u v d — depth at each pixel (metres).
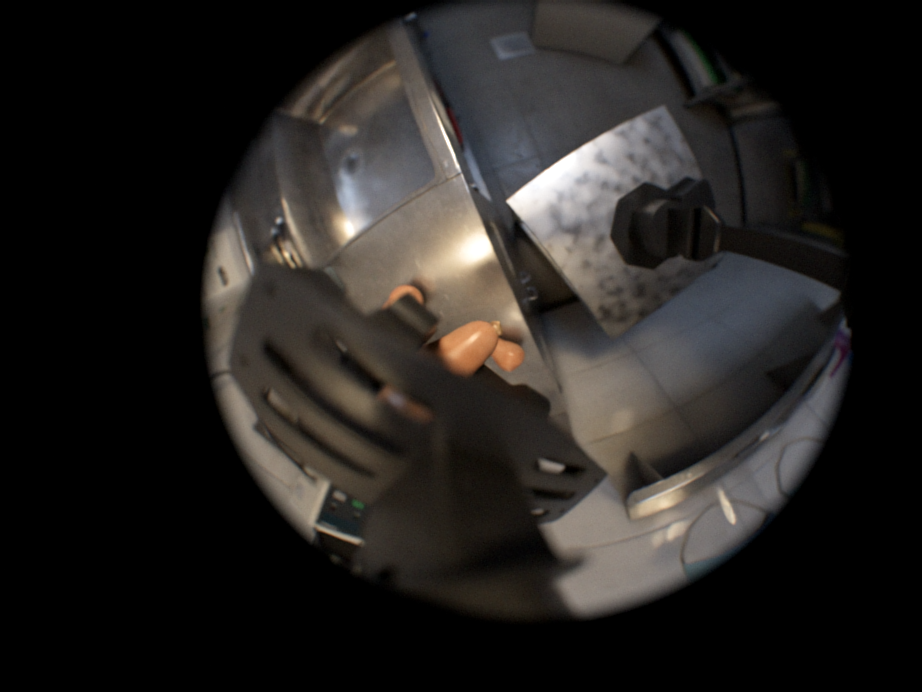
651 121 0.249
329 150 0.303
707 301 0.743
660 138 0.268
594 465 0.060
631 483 0.314
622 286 0.435
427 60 0.407
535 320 0.666
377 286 0.337
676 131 0.253
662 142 0.272
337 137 0.289
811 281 0.368
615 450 0.411
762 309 0.509
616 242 0.376
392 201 0.436
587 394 0.618
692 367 0.517
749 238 0.149
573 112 0.766
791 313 0.381
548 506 0.054
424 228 0.295
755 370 0.359
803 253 0.076
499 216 0.733
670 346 0.641
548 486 0.052
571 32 0.339
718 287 0.784
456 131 0.677
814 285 0.340
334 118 0.244
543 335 0.787
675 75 0.500
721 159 0.813
